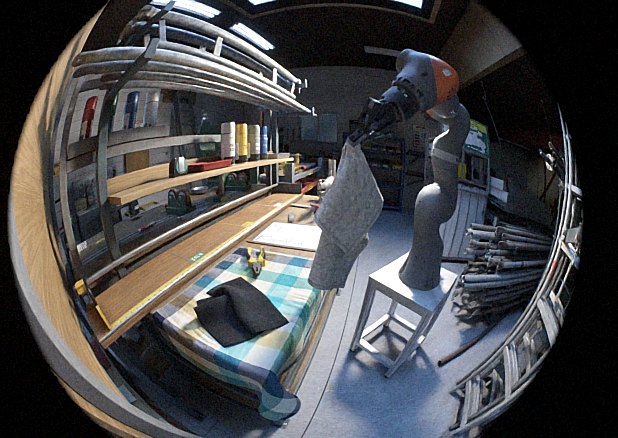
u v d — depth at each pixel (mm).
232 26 1660
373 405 626
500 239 900
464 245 1843
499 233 876
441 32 892
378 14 1192
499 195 1295
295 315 436
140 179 540
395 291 782
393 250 2416
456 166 592
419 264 766
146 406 212
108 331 228
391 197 4323
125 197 371
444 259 1974
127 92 1584
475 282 883
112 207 1504
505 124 1559
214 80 551
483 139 1343
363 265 2129
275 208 1172
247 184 1480
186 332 347
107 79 188
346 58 3177
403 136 3803
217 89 661
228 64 592
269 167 1587
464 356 687
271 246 779
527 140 954
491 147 2807
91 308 257
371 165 3882
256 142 1043
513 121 1124
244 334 371
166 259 602
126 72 206
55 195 731
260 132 1118
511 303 694
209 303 405
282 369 366
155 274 509
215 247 710
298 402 295
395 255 2292
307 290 527
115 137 402
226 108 4114
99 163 332
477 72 795
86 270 356
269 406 261
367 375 871
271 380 275
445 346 885
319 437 449
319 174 2832
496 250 898
